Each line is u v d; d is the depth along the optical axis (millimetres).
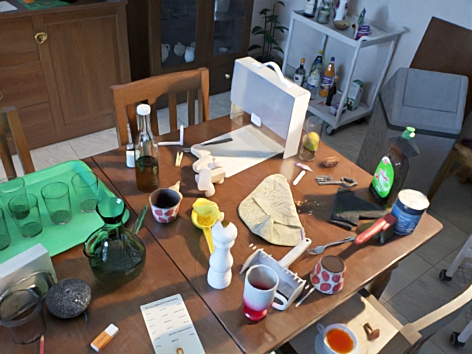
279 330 992
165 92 1652
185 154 1499
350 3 3110
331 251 1201
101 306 998
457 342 1813
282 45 3825
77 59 2487
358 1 3051
